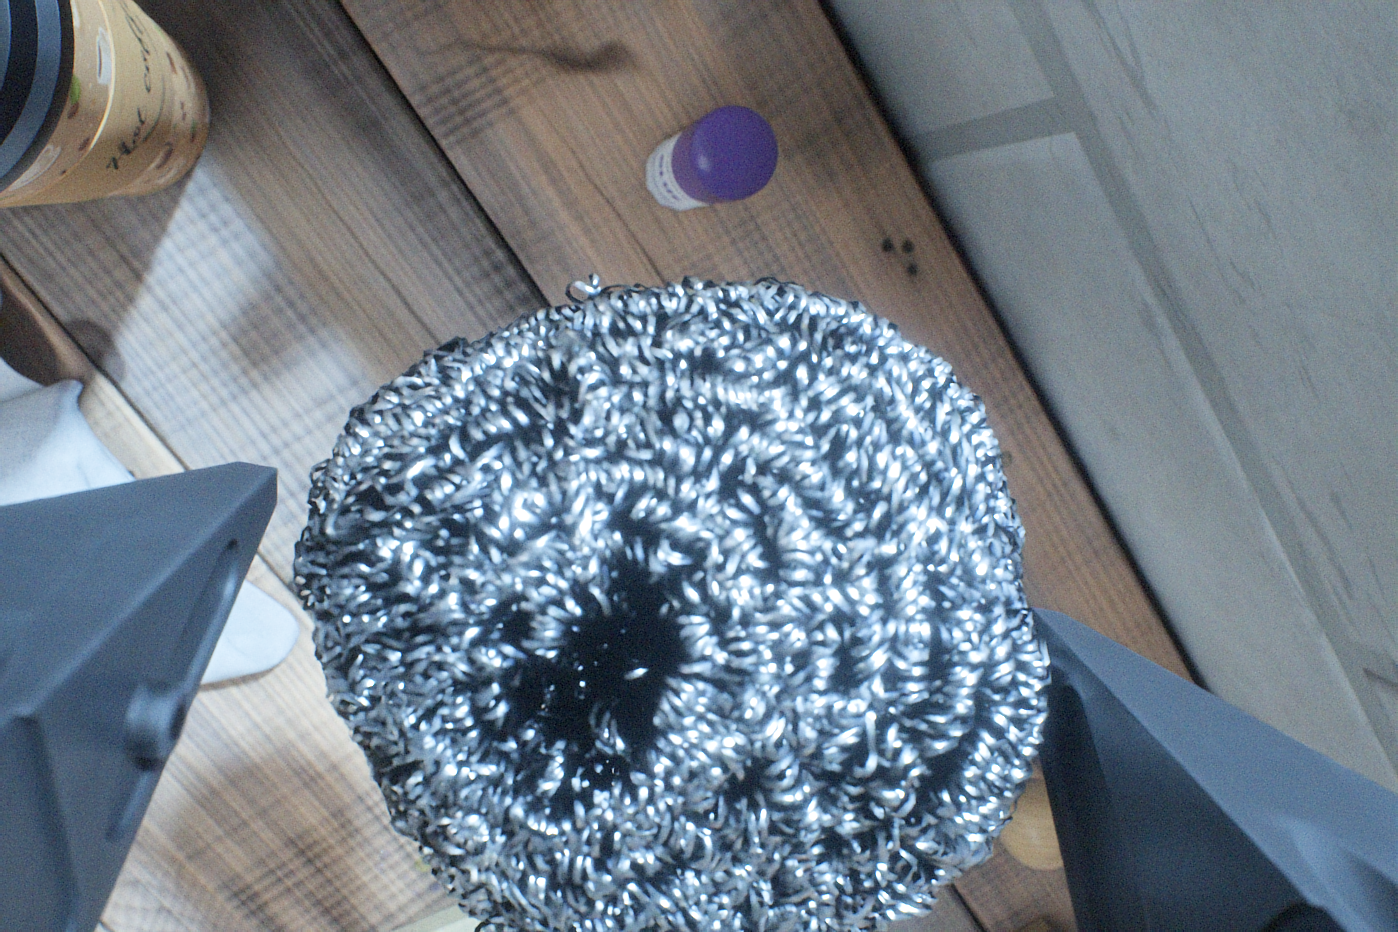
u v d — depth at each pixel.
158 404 0.364
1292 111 0.216
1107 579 0.441
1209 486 0.355
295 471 0.377
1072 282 0.352
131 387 0.361
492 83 0.357
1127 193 0.293
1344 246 0.227
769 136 0.282
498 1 0.352
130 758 0.084
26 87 0.201
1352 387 0.255
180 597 0.086
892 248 0.393
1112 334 0.350
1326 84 0.204
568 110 0.363
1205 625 0.439
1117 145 0.281
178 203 0.350
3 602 0.073
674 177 0.313
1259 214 0.246
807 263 0.389
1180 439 0.353
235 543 0.100
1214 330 0.295
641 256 0.379
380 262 0.365
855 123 0.380
